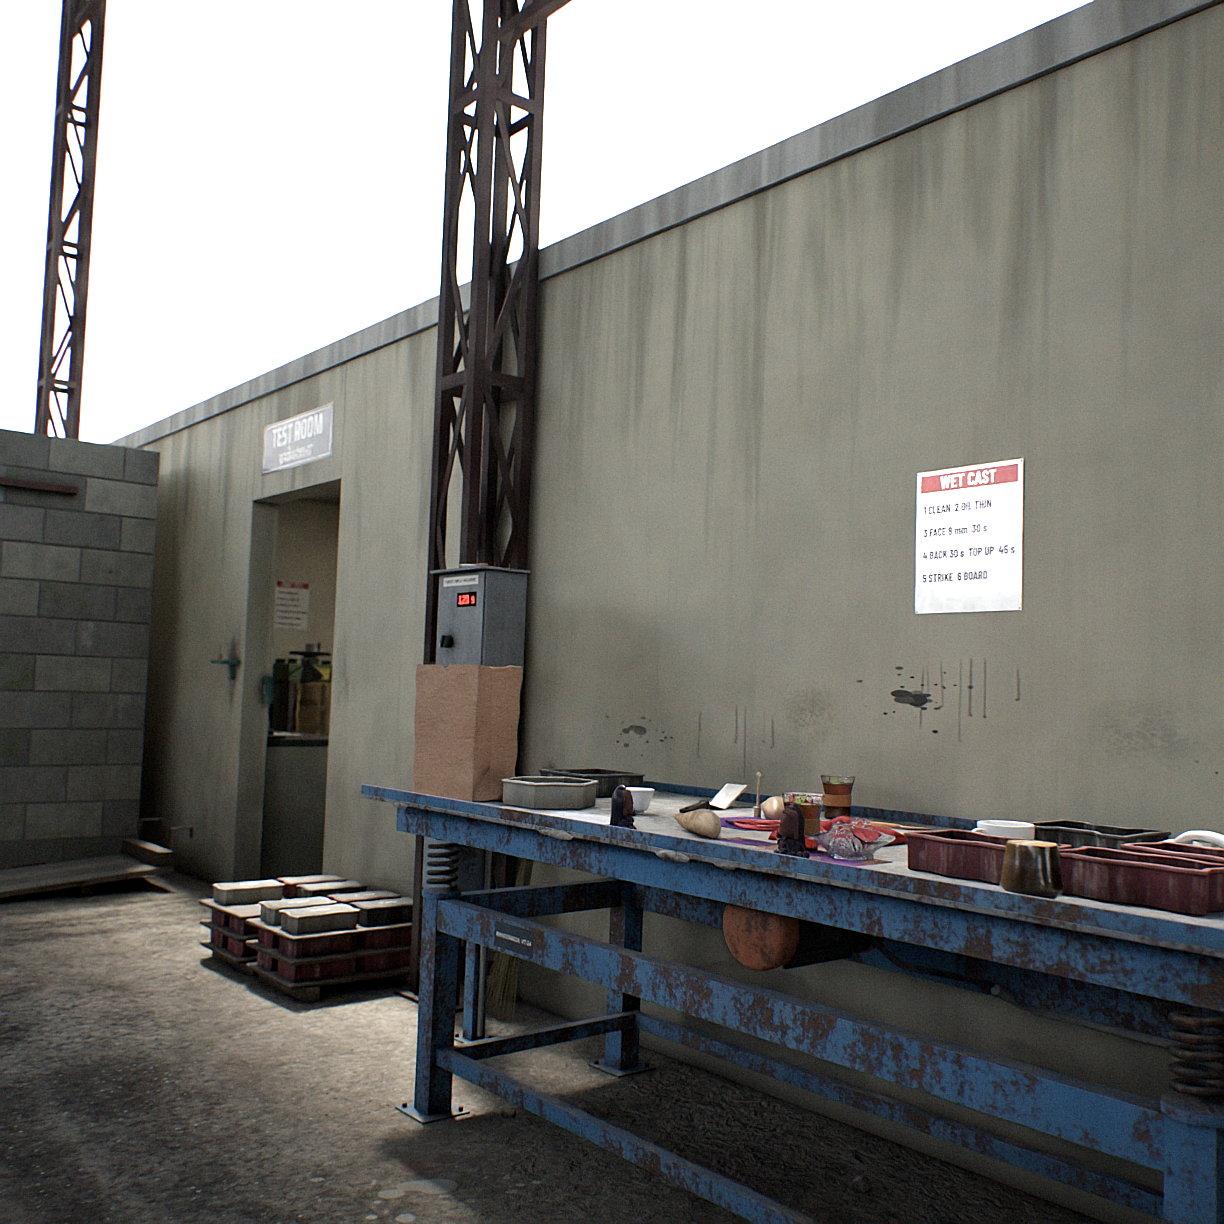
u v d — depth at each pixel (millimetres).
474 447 4171
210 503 6776
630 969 2475
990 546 2859
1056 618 2717
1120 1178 2350
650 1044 3662
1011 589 2808
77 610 6565
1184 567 2501
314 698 9776
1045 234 2804
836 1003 3124
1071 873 1875
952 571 2937
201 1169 2662
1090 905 1785
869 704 3107
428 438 4944
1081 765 2647
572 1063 3505
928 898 1817
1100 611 2637
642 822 2729
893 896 1867
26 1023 3728
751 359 3525
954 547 2937
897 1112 2732
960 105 2994
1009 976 2536
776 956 2403
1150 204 2611
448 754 3126
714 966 3475
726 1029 3421
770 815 2820
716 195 3661
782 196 3472
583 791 2986
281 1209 2473
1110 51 2708
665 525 3770
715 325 3654
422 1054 3067
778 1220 2143
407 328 5103
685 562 3687
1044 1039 2671
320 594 9837
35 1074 3256
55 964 4497
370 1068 3400
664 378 3821
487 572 3631
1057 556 2725
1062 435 2736
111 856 6487
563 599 4155
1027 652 2767
